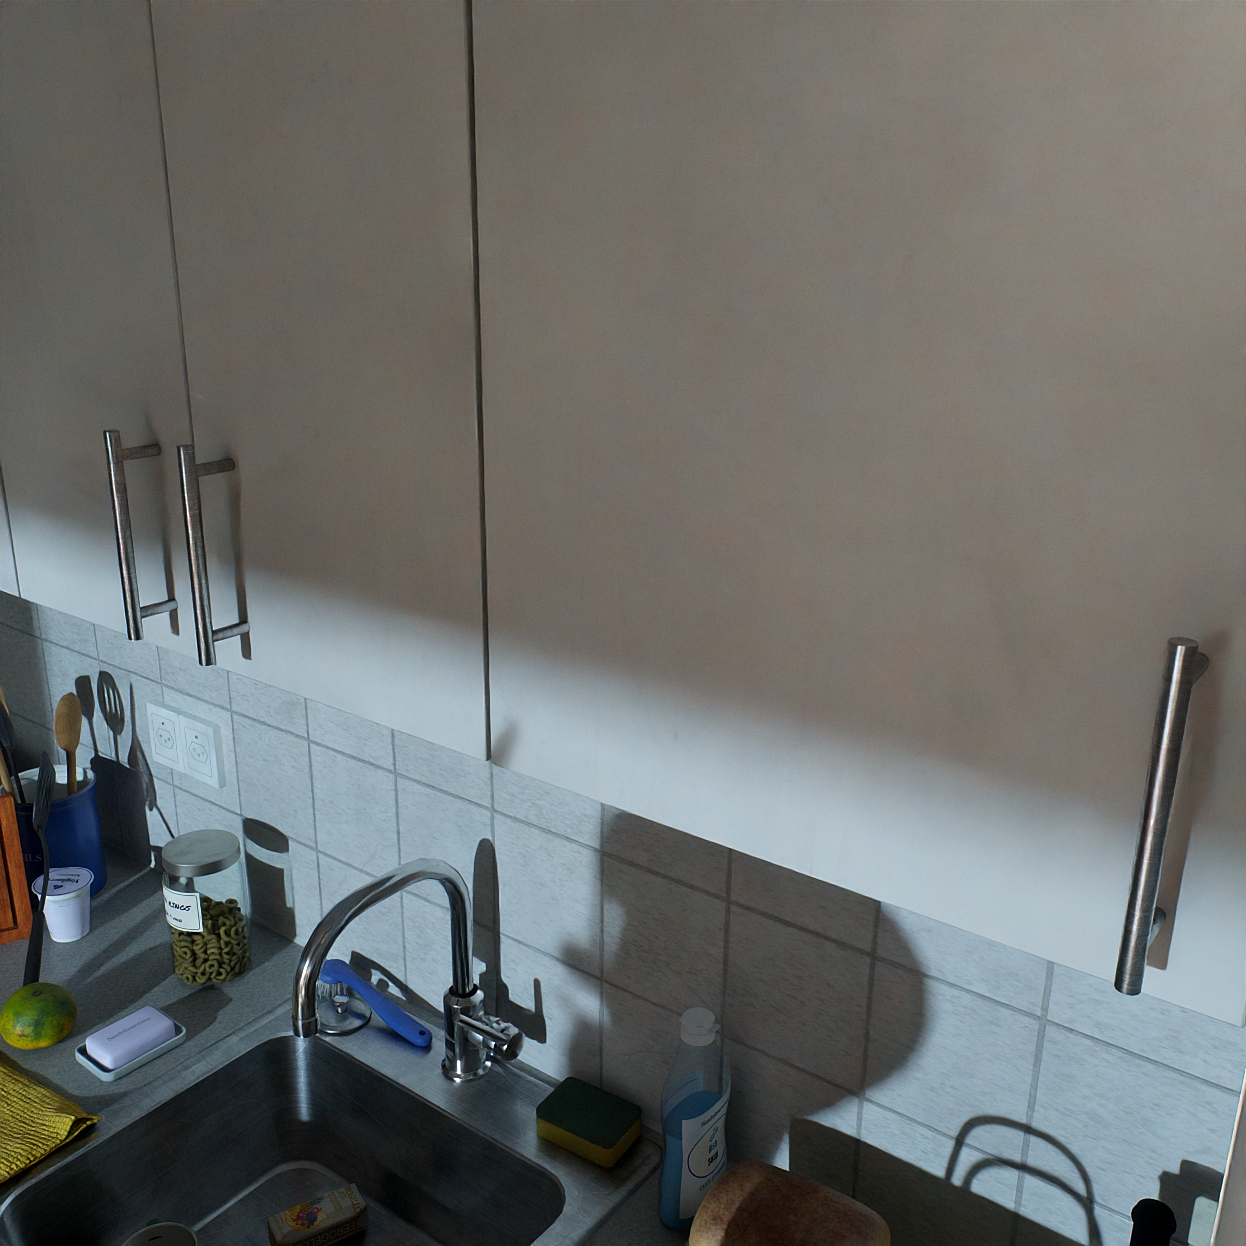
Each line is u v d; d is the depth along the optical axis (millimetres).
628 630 741
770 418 648
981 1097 1060
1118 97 513
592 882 1278
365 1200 1434
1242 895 564
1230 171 495
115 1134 1296
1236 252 501
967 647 614
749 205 625
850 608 648
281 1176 1468
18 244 1030
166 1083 1364
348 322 818
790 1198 1044
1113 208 524
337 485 866
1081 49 517
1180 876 579
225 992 1526
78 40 914
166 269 920
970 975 1037
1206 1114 943
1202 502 532
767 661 687
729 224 634
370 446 836
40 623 1836
